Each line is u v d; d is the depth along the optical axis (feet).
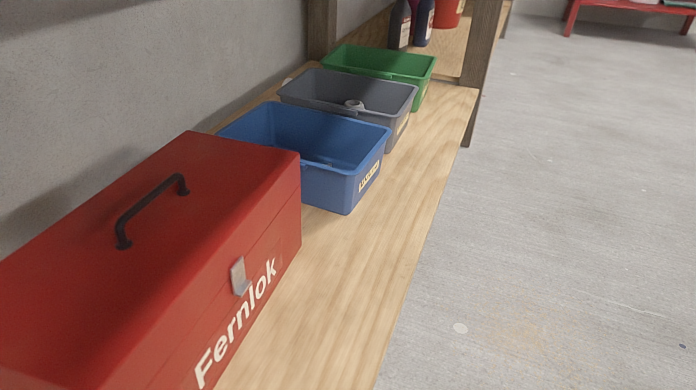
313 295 2.278
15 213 2.471
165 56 3.247
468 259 3.615
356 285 2.348
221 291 1.717
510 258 3.650
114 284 1.463
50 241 1.616
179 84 3.457
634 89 7.000
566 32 9.317
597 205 4.336
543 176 4.734
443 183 3.203
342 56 4.684
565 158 5.079
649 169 4.958
